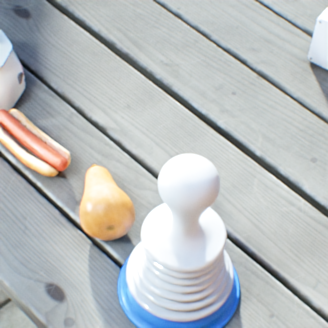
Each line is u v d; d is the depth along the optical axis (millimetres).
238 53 1195
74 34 1207
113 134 1088
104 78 1152
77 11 1239
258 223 1006
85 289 938
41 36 1201
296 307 934
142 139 1084
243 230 998
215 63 1179
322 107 1133
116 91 1137
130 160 1060
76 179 1037
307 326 919
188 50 1194
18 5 1242
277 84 1161
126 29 1218
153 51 1190
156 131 1093
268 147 1083
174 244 832
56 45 1190
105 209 931
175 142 1083
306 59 1192
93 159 1059
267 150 1080
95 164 1054
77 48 1188
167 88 1155
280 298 941
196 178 755
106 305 926
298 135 1099
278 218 1011
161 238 839
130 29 1218
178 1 1263
